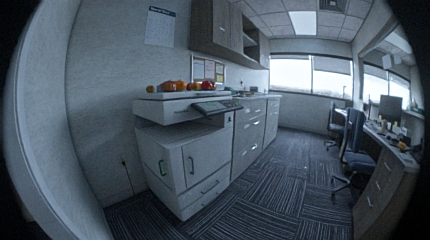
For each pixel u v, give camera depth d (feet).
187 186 2.483
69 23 0.921
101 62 2.226
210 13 3.302
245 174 4.889
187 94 2.229
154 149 2.452
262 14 6.229
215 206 3.349
